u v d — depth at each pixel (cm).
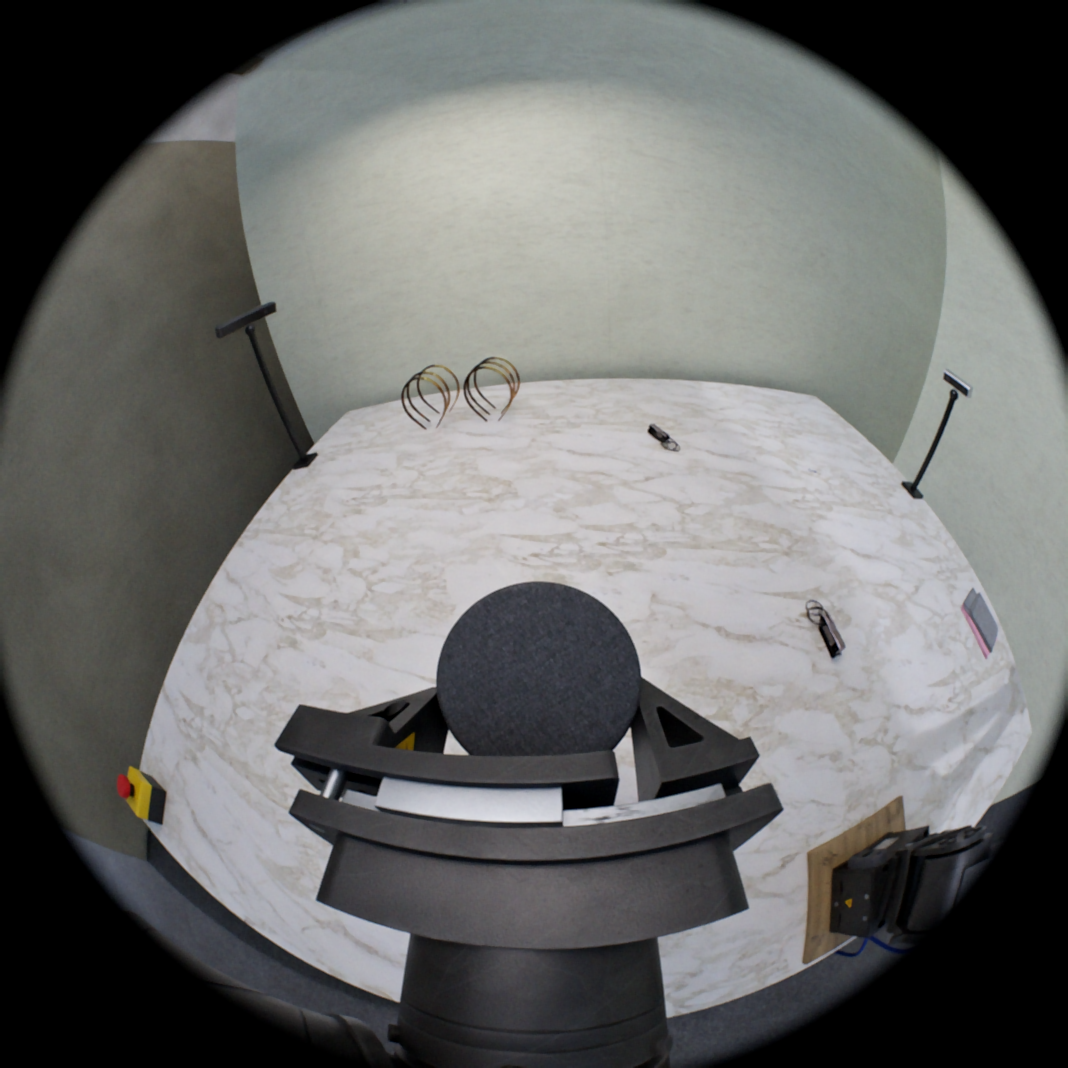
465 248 69.3
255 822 19.0
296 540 53.6
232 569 49.7
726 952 8.9
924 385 71.6
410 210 58.5
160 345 83.3
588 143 44.1
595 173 51.6
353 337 86.3
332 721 6.8
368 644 37.6
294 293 70.7
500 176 53.0
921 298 44.2
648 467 58.6
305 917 11.7
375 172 46.5
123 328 49.4
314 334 83.1
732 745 7.5
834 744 21.6
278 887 13.6
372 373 96.4
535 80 26.3
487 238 67.4
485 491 57.4
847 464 56.7
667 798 5.3
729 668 31.3
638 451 62.7
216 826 16.5
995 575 39.4
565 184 54.9
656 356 92.7
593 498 53.5
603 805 6.0
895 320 58.4
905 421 88.8
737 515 47.9
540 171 51.9
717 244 62.7
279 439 217.5
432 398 95.5
